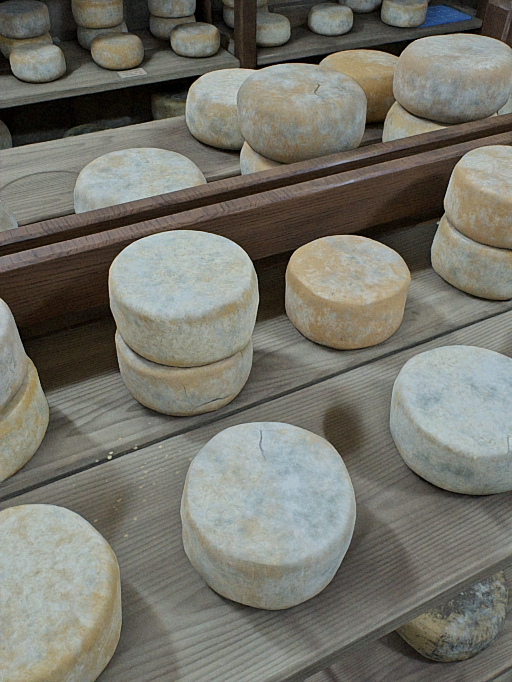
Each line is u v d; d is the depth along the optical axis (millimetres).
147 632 352
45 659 293
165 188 586
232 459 377
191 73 1898
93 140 788
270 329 538
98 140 788
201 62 1922
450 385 426
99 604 312
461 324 552
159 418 465
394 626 374
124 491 419
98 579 322
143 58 1937
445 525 404
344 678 655
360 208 591
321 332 509
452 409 410
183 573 378
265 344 524
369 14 2298
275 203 541
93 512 407
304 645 349
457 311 560
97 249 488
